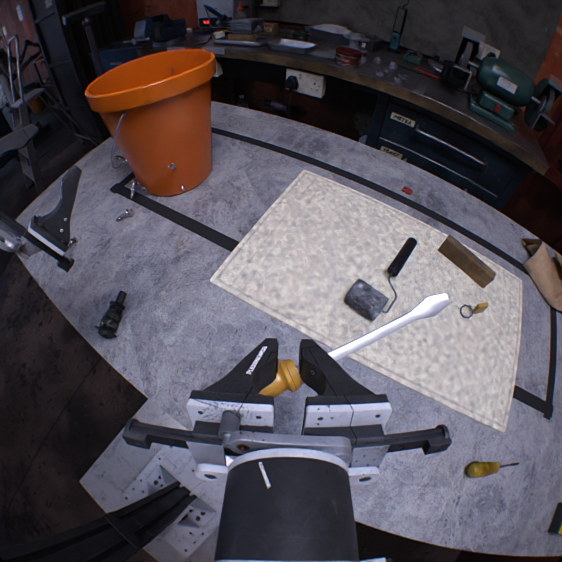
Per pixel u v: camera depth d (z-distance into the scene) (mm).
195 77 364
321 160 656
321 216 548
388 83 656
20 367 1003
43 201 583
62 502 704
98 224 534
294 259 492
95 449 871
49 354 1064
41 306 1194
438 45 836
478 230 563
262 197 577
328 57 751
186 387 376
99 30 1250
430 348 411
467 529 249
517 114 702
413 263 497
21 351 1048
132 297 447
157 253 496
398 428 350
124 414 970
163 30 852
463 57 519
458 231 555
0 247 153
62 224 203
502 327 429
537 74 649
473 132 658
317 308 445
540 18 419
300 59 726
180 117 414
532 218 1193
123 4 1285
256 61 802
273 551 58
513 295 467
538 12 403
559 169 785
